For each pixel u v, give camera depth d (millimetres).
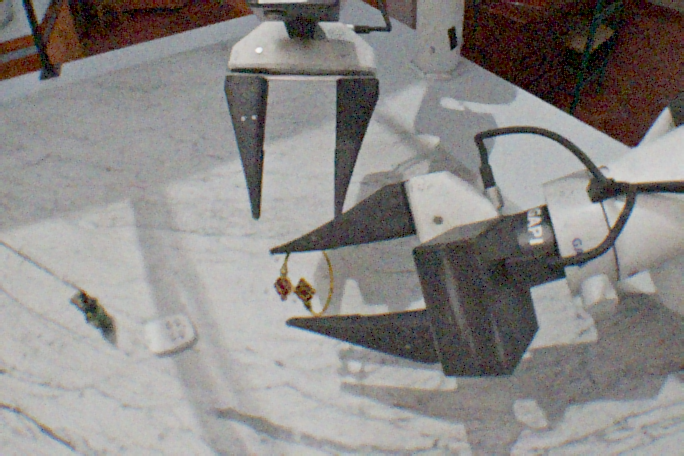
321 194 512
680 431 136
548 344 283
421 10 764
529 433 192
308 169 558
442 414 226
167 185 502
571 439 175
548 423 198
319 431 210
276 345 297
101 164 519
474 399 238
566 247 159
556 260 126
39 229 367
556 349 275
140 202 462
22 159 485
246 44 325
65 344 229
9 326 214
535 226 184
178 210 460
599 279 147
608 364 242
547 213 189
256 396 238
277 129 645
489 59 1620
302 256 413
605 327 285
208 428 194
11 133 539
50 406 150
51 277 305
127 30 3053
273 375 264
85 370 210
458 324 121
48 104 646
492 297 119
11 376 156
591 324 293
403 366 280
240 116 297
